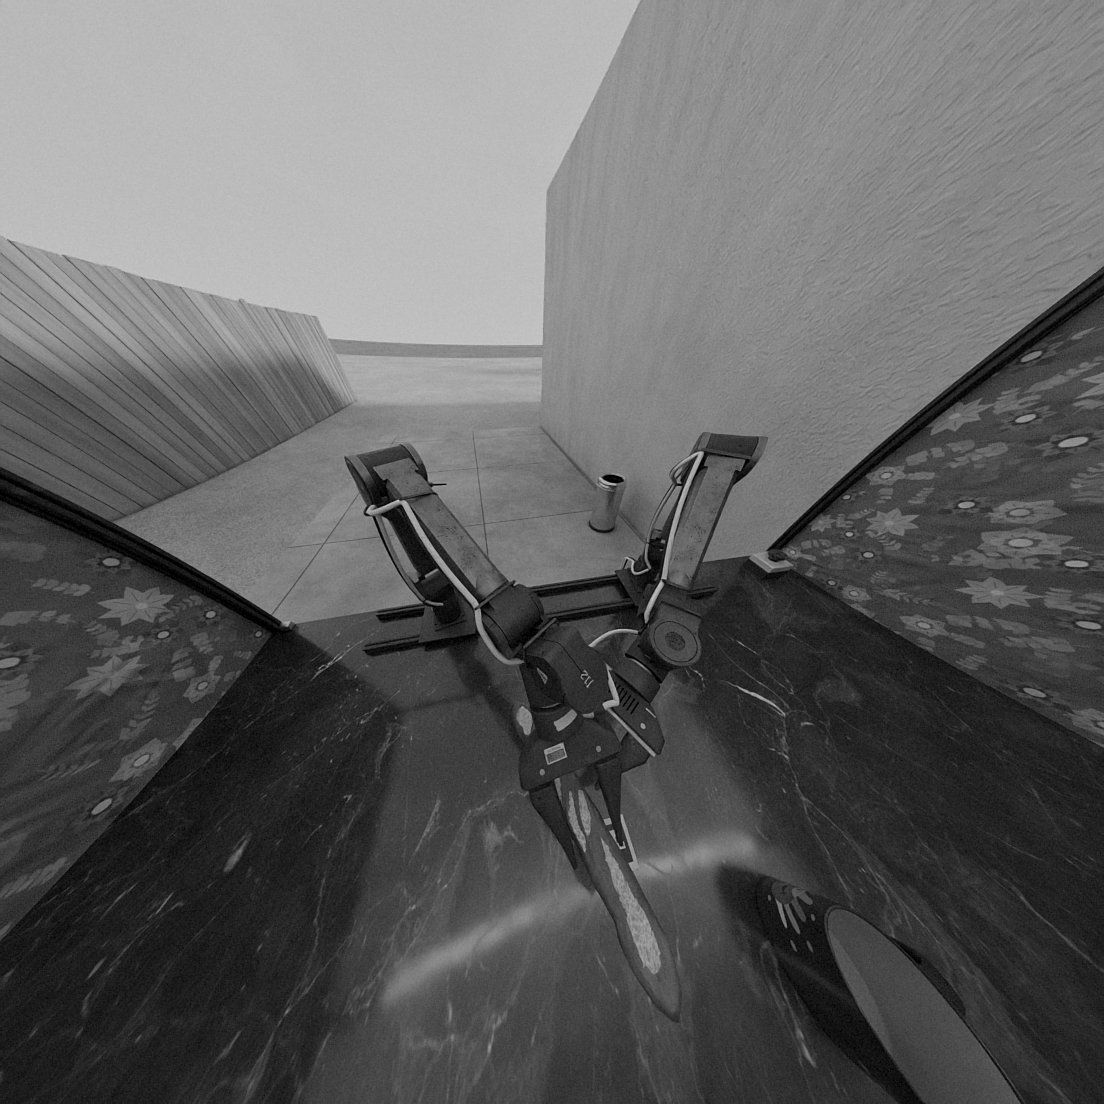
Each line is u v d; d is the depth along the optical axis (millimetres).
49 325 2535
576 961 315
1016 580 516
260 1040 304
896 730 487
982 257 810
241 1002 317
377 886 350
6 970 354
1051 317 479
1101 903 389
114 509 2522
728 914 340
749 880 357
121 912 364
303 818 395
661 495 1975
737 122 1322
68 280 2717
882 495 617
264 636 603
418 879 351
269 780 427
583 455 3330
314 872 362
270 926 341
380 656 571
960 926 359
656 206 1755
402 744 450
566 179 2896
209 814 408
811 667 560
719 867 361
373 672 545
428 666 553
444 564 264
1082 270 729
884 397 930
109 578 418
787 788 419
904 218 908
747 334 1277
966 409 534
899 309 905
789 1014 310
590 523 2412
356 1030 301
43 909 376
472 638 603
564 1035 294
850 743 467
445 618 584
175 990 327
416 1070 288
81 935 359
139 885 375
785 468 1182
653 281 1811
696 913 338
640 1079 286
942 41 895
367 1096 285
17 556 368
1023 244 775
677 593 370
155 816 414
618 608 662
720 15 1414
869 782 434
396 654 574
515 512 2631
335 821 390
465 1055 290
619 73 2045
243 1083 295
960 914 365
